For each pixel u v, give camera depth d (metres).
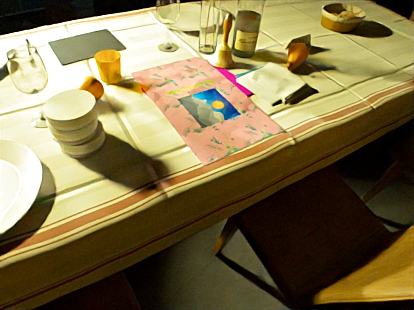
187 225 0.685
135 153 0.659
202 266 1.249
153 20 1.150
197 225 0.713
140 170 0.627
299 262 0.823
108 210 0.549
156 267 1.230
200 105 0.786
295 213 0.934
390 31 1.309
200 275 1.222
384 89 0.934
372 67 1.035
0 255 0.469
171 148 0.678
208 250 1.302
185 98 0.803
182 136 0.705
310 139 0.742
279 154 0.697
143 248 0.649
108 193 0.579
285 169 0.770
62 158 0.632
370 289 0.502
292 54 0.951
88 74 0.859
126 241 0.589
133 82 0.846
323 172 1.049
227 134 0.723
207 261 1.266
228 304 1.148
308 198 0.974
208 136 0.713
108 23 1.107
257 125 0.754
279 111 0.804
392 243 0.785
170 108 0.768
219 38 1.081
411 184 1.660
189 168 0.640
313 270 0.811
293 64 0.935
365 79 0.969
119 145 0.672
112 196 0.574
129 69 0.892
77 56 0.920
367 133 0.943
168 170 0.632
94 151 0.643
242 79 0.882
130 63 0.916
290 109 0.815
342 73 0.981
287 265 0.812
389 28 1.320
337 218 0.935
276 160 0.701
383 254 0.739
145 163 0.641
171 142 0.691
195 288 1.183
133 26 1.101
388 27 1.322
